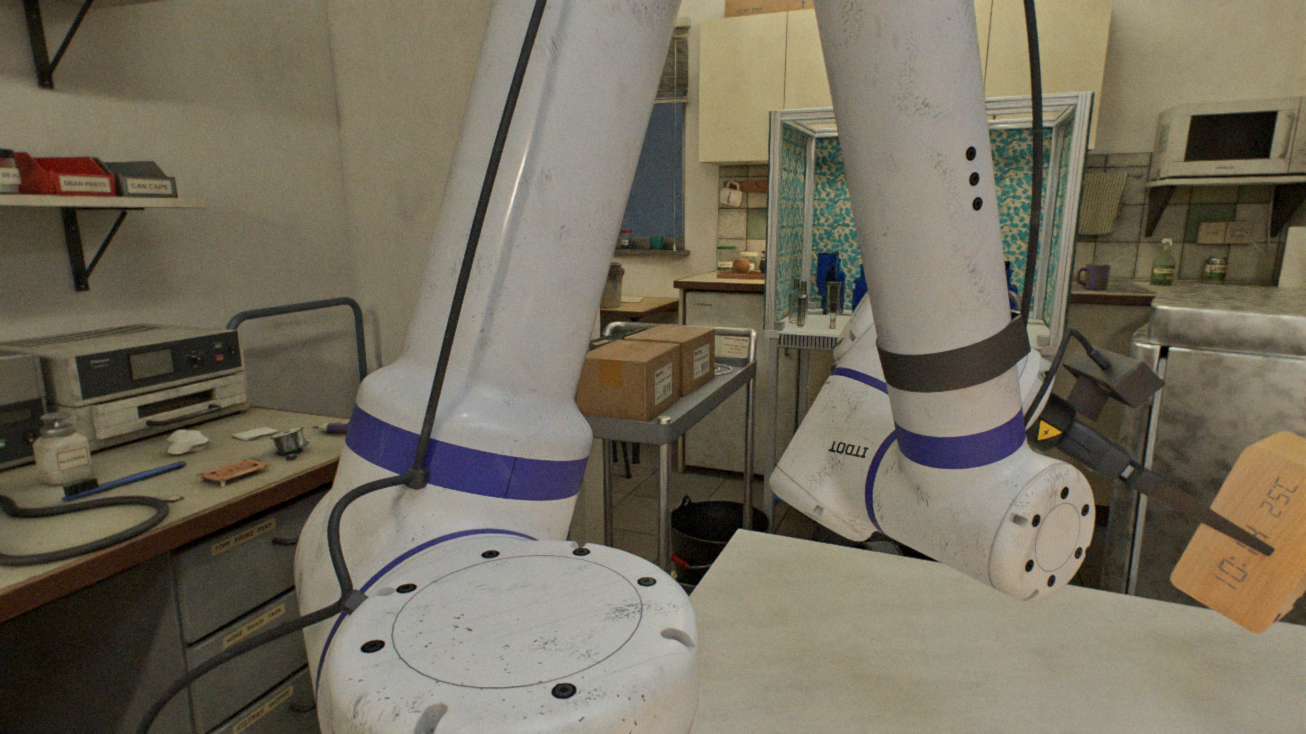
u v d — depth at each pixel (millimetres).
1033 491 485
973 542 503
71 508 1053
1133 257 3121
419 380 445
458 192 451
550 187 439
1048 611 900
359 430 448
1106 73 3044
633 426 1313
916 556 1723
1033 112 435
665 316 3961
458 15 1964
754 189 3628
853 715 714
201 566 1089
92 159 1424
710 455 3371
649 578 356
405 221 2154
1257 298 1901
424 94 2048
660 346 1492
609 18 438
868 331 645
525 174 436
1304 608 1659
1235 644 838
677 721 295
